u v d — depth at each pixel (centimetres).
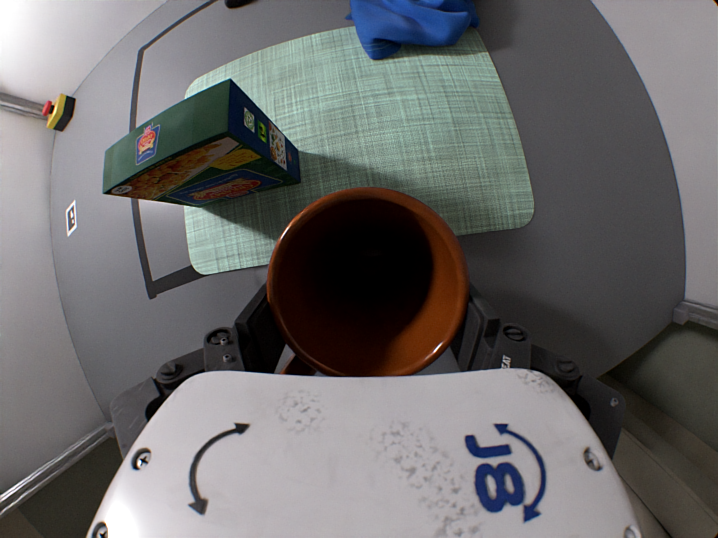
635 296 20.0
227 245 24.9
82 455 22.6
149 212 26.0
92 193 27.5
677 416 18.7
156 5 21.3
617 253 20.0
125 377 30.7
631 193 18.6
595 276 20.8
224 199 23.6
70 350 32.0
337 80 21.6
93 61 23.5
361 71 21.2
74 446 22.1
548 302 22.0
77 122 27.0
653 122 15.6
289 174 19.9
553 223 21.0
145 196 15.8
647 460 18.6
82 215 28.3
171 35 22.7
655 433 21.3
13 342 17.1
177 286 26.5
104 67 24.9
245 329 8.1
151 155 11.1
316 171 23.0
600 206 19.8
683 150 12.5
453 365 23.9
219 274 25.6
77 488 19.3
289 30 21.4
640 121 16.4
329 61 21.4
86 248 28.8
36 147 23.6
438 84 20.6
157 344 28.2
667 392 24.8
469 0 15.9
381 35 18.2
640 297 19.8
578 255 20.9
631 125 17.0
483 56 19.3
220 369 6.1
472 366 8.4
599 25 14.3
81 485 20.9
